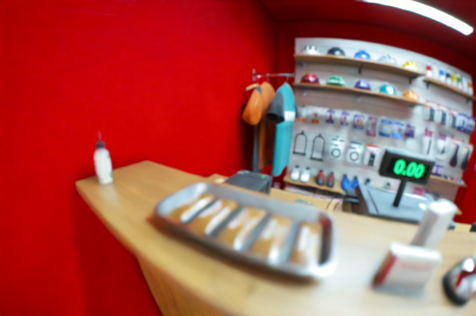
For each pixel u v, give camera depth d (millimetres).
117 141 532
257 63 1401
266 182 655
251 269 202
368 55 1104
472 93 524
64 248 368
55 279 312
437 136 984
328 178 1622
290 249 234
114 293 532
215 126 1034
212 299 156
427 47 803
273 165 1244
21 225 242
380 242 216
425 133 1041
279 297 157
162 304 685
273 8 1364
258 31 1320
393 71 1094
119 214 295
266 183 654
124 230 254
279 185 2086
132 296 621
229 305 149
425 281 93
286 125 1290
